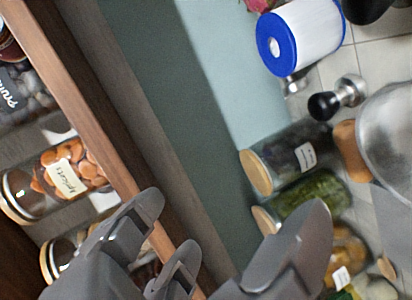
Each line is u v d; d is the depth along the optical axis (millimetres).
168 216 482
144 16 539
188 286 195
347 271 637
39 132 533
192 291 191
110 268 111
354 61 422
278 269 91
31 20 262
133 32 540
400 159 395
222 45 602
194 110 619
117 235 143
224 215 714
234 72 626
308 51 399
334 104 417
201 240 712
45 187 398
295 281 85
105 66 540
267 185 532
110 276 105
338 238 691
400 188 379
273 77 660
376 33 365
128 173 328
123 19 529
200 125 632
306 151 541
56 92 283
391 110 375
